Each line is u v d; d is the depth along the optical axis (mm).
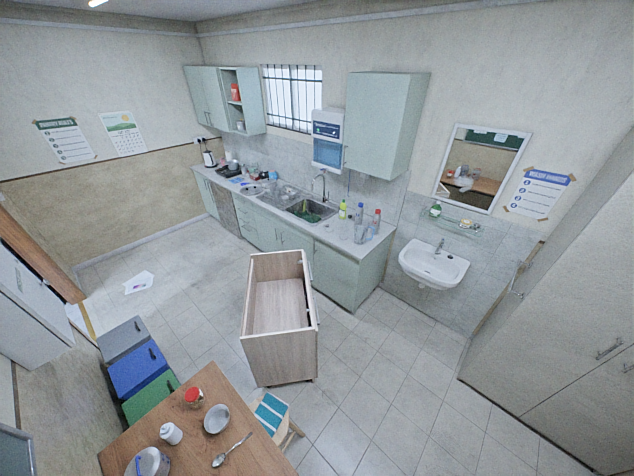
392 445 1674
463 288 2105
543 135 1350
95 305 2616
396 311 2562
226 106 2812
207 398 1249
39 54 2190
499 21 1269
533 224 1566
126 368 1653
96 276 2965
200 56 3100
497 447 1670
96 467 1018
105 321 2457
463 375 1918
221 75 2621
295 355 1658
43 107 2326
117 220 3146
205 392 1271
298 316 1966
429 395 1923
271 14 2162
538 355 1436
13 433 717
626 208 939
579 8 1093
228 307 2597
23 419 821
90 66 2442
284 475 1020
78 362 1484
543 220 1520
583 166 1303
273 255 2095
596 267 1077
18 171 2371
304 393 1930
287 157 2891
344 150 1875
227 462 1052
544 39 1197
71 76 2377
